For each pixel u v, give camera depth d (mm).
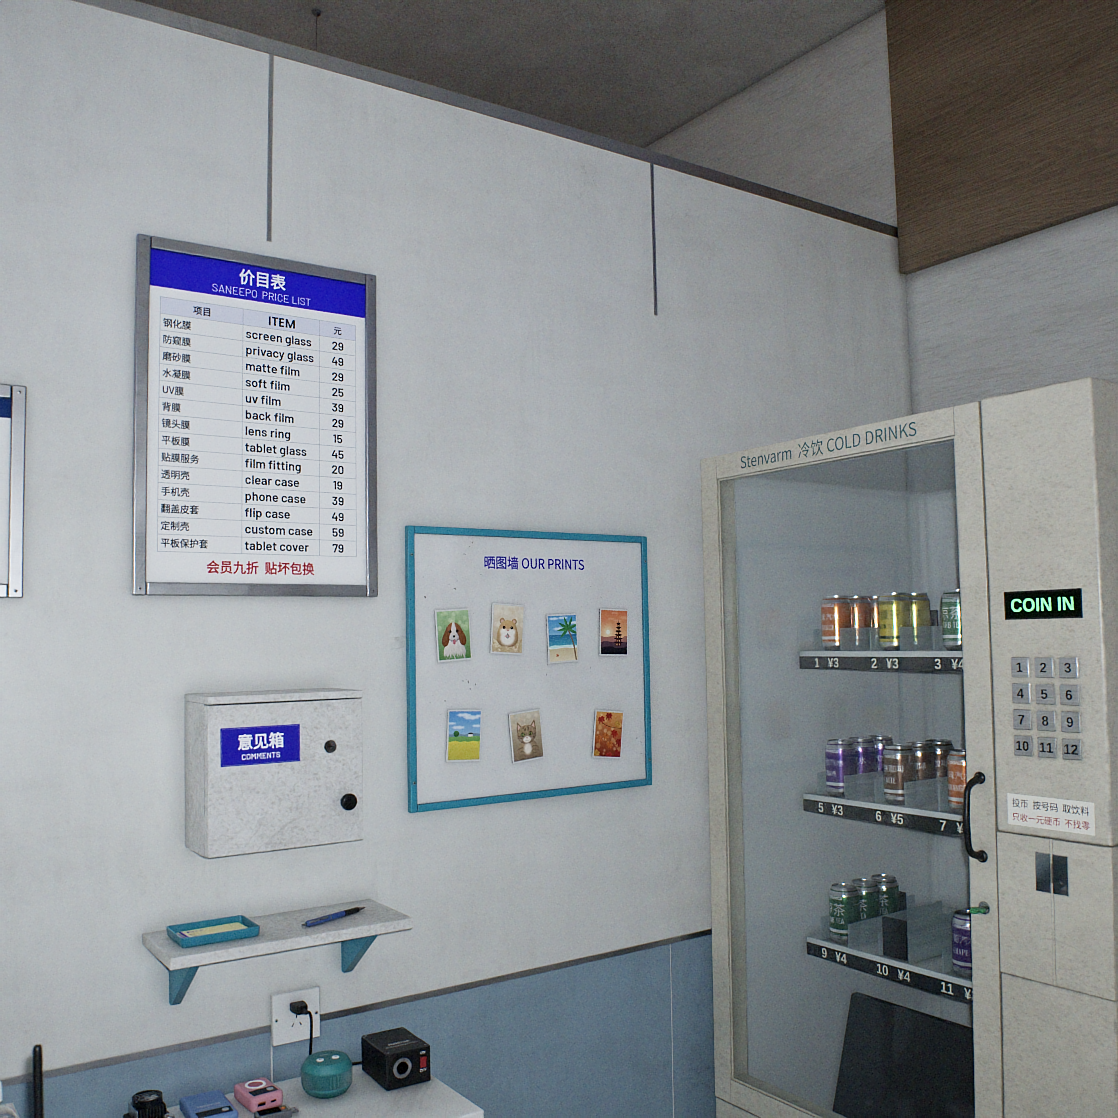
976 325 2751
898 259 2923
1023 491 1752
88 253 1744
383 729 1988
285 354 1918
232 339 1865
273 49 1945
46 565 1681
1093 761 1643
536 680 2170
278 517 1893
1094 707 1644
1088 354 2501
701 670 2430
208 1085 1766
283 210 1939
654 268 2425
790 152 3295
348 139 2020
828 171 3169
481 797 2080
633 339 2379
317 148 1983
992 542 1797
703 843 2403
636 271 2396
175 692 1781
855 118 3087
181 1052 1746
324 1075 1737
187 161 1845
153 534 1770
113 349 1758
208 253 1844
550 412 2242
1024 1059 1720
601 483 2305
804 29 3114
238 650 1846
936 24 2824
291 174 1952
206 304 1843
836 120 3145
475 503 2128
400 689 2012
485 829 2095
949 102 2789
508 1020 2095
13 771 1635
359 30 3082
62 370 1712
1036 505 1732
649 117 3654
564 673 2209
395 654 2011
